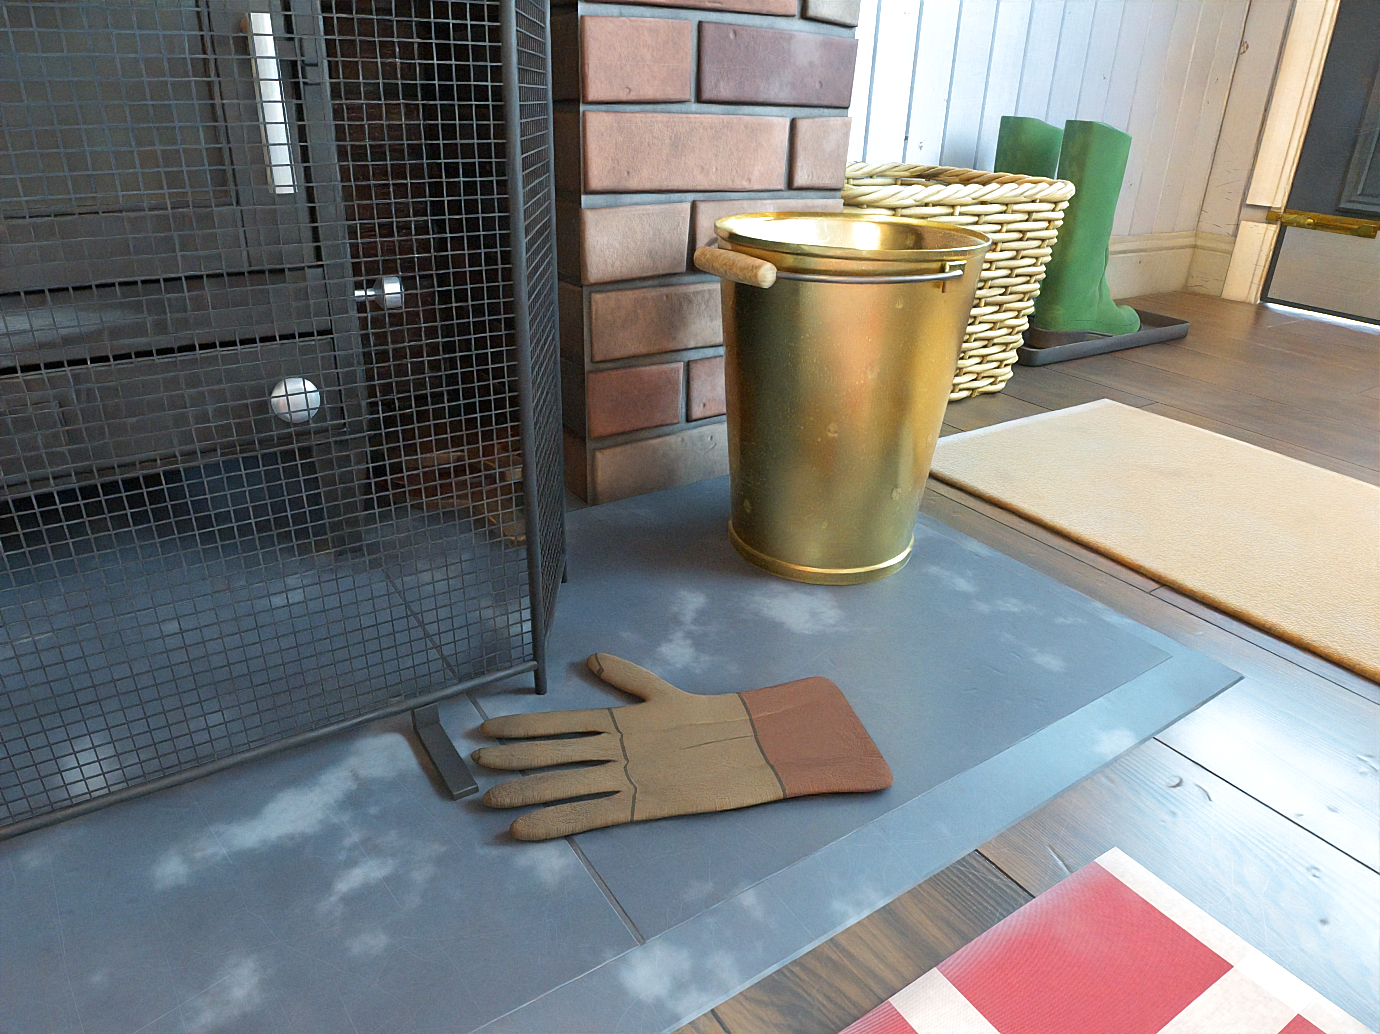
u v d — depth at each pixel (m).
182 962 0.403
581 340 0.818
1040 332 1.514
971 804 0.523
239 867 0.456
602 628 0.676
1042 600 0.734
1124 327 1.576
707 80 0.767
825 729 0.565
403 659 0.631
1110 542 0.850
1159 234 2.023
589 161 0.737
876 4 1.359
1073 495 0.951
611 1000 0.401
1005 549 0.843
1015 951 0.432
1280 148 1.898
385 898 0.443
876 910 0.460
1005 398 1.279
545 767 0.535
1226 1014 0.401
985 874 0.484
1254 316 1.895
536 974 0.407
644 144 0.758
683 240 0.815
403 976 0.403
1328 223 1.857
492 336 1.000
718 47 0.761
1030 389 1.324
